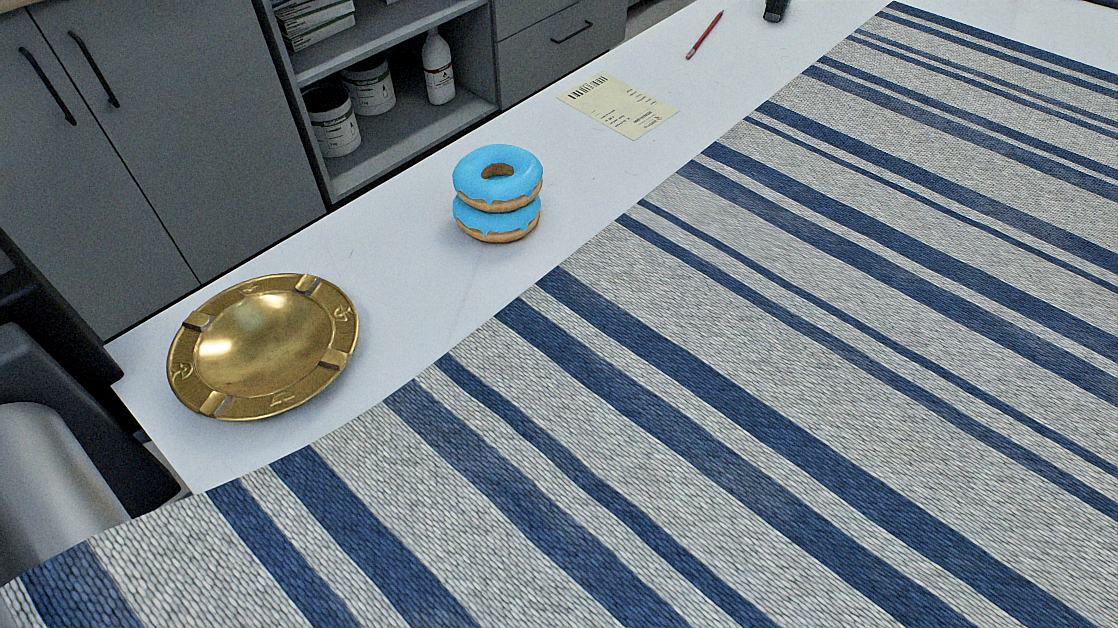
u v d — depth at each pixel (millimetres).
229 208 1618
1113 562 494
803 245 713
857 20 1066
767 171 797
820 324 641
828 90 918
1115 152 833
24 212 1280
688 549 495
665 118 875
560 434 557
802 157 816
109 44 1238
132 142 1363
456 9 1860
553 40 2192
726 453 548
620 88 922
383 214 743
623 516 511
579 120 870
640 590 474
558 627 449
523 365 603
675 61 973
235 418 539
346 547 460
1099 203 767
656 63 968
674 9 2927
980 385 597
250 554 433
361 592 436
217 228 1622
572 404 577
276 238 1775
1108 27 1064
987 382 599
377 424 553
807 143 835
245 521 453
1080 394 592
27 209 1281
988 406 582
